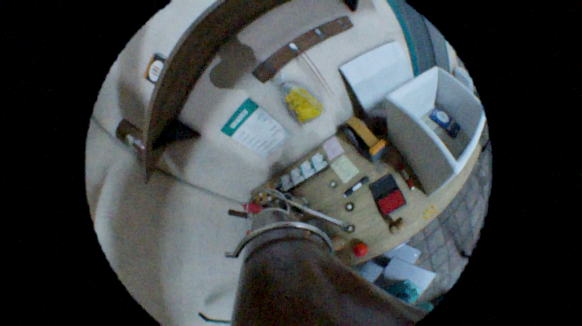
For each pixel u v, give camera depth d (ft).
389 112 1.033
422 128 0.596
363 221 1.315
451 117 0.569
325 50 1.072
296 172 2.244
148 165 0.893
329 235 1.517
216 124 1.601
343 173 1.795
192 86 1.061
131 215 0.805
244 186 2.907
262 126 1.813
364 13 0.464
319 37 0.893
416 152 0.852
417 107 0.955
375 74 1.193
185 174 2.161
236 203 3.345
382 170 1.408
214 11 0.186
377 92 1.364
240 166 2.375
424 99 0.828
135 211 0.931
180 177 2.183
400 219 0.998
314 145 2.357
